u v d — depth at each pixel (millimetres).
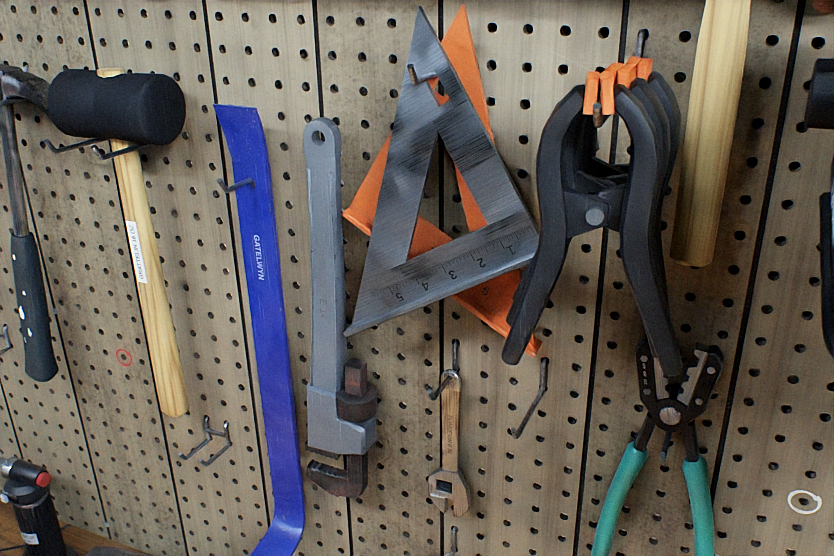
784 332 536
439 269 574
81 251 796
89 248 789
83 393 891
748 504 600
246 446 812
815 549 592
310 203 619
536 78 536
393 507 759
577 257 576
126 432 887
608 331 590
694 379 554
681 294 555
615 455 632
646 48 499
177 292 763
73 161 750
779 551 605
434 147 542
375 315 615
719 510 613
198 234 721
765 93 481
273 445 771
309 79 609
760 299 533
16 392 947
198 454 850
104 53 681
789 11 459
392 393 702
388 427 720
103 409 888
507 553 723
